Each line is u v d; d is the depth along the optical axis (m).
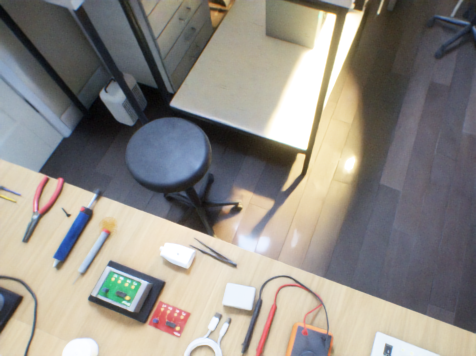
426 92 1.791
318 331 0.478
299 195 1.557
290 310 0.522
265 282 0.534
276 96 1.481
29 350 0.497
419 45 1.918
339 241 1.475
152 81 1.676
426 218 1.520
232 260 0.551
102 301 0.514
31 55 1.344
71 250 0.554
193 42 1.691
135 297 0.493
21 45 1.292
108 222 0.573
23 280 0.535
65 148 1.638
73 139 1.658
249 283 0.537
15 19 1.237
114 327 0.510
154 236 0.565
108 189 1.558
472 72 1.846
